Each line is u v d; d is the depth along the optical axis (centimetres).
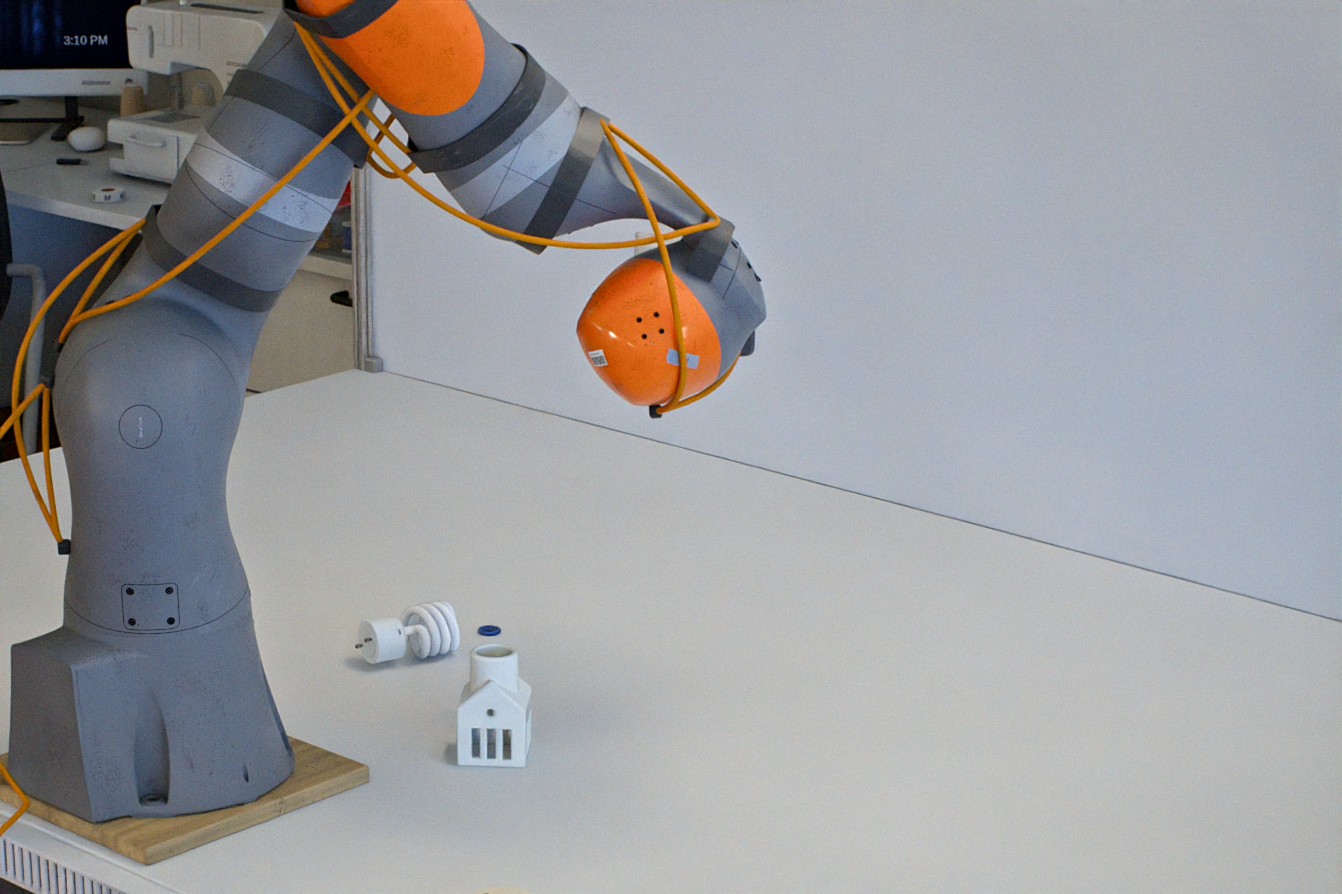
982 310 357.2
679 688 316.0
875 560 353.2
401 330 427.0
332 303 483.4
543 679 318.9
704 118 380.0
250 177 269.1
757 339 382.4
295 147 268.8
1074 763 295.8
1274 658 321.7
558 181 268.7
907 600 340.3
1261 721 305.0
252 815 283.7
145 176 533.7
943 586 344.5
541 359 409.4
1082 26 338.0
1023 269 351.7
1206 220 332.6
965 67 350.6
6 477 386.5
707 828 282.7
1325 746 298.4
